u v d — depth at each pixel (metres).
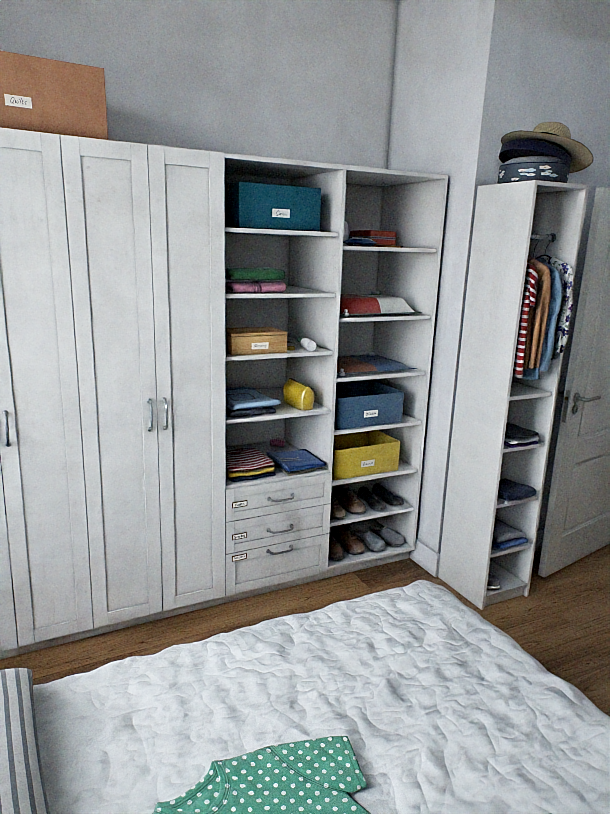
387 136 3.473
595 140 3.187
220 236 2.577
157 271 2.495
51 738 1.518
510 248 2.752
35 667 2.630
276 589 3.246
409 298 3.372
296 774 1.418
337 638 1.926
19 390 2.381
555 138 2.588
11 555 2.516
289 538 3.123
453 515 3.270
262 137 3.155
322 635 1.929
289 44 3.104
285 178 3.230
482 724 1.596
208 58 2.949
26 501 2.497
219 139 3.061
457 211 3.034
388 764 1.473
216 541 2.933
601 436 3.483
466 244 2.997
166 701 1.637
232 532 2.961
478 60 2.832
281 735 1.546
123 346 2.516
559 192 2.865
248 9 2.977
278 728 1.569
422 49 3.169
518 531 3.162
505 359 2.836
